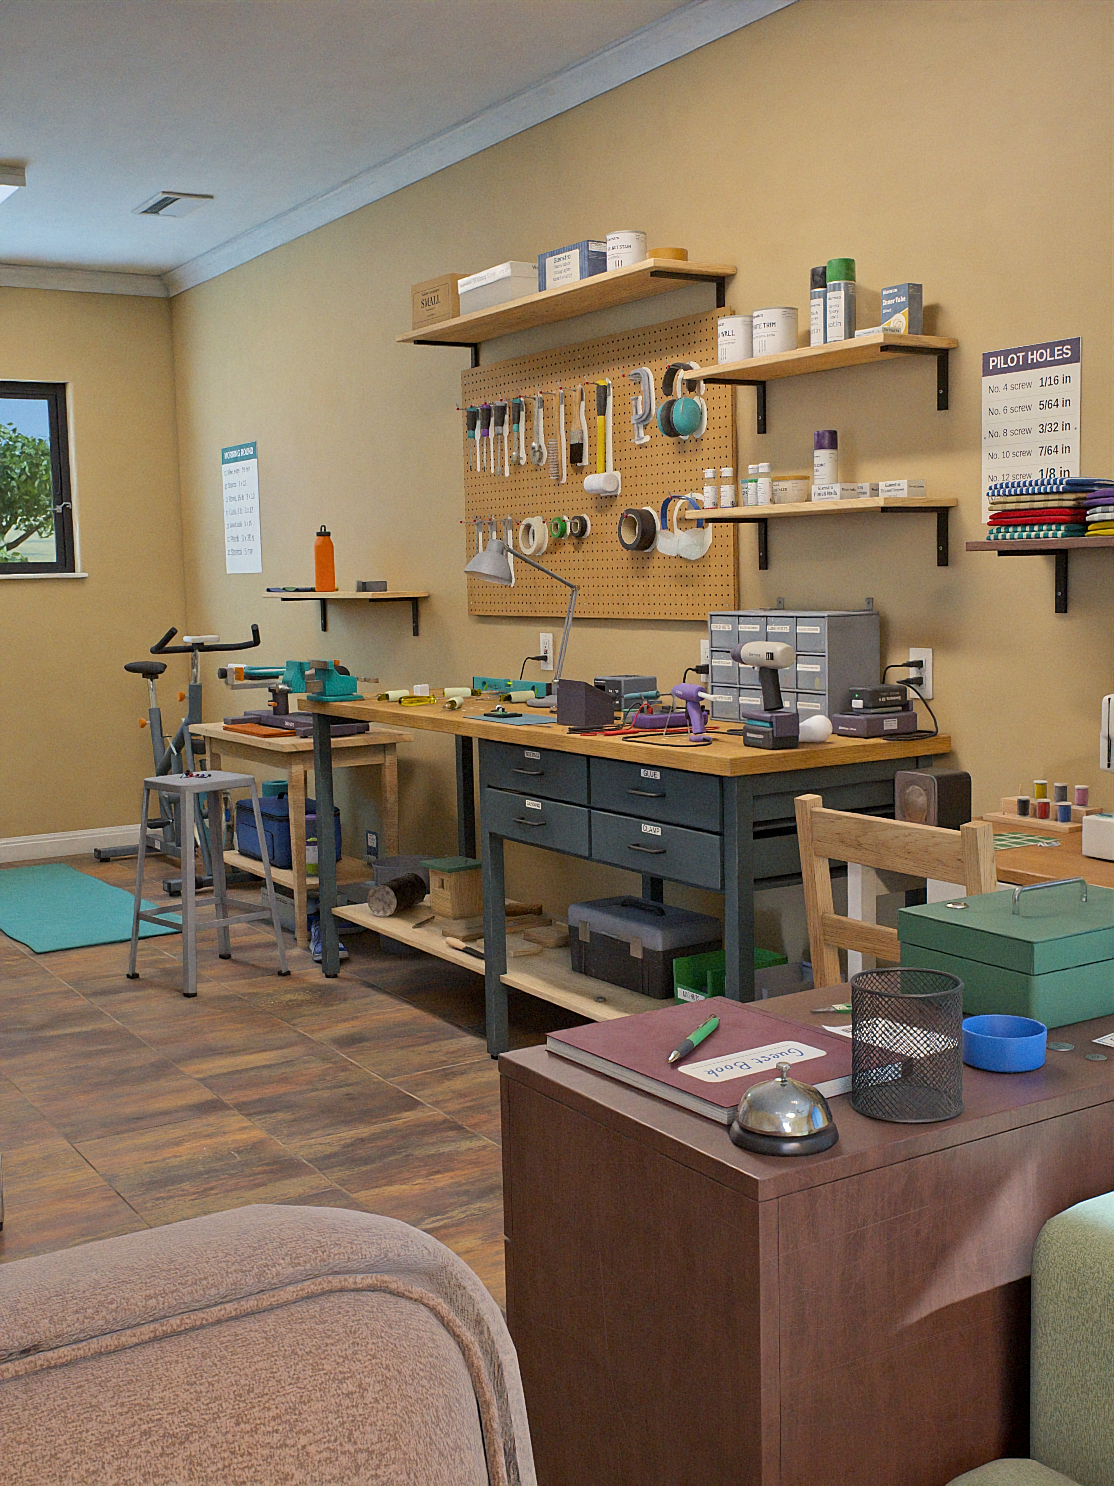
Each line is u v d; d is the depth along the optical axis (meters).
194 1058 4.335
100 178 5.717
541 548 4.928
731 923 3.336
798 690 3.739
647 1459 1.325
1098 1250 1.204
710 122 4.147
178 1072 4.215
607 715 3.974
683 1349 1.269
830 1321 1.219
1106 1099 1.370
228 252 6.908
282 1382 0.500
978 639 3.501
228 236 6.742
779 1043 1.448
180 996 4.981
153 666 7.204
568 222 4.738
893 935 2.534
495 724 4.051
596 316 4.651
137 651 7.713
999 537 3.193
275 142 5.298
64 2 3.970
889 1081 1.281
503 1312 2.807
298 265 6.392
